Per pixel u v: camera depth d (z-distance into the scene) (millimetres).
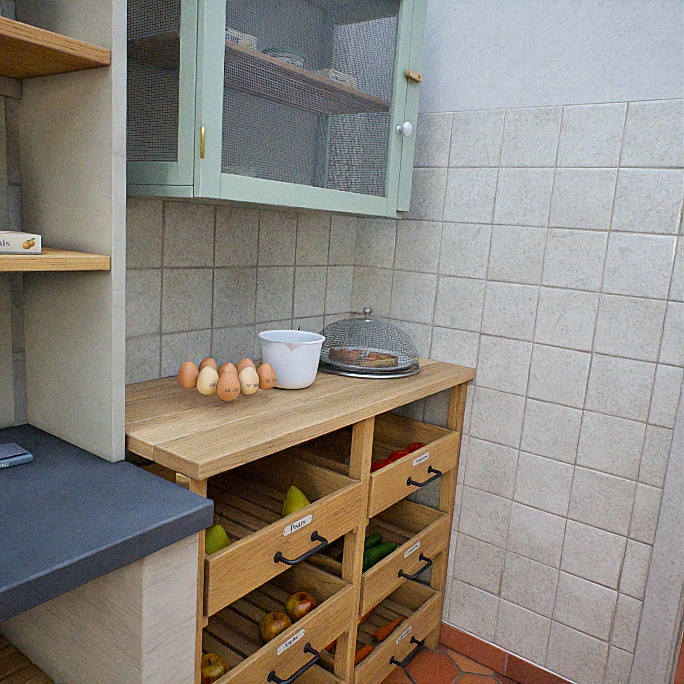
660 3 1396
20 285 1126
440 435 1784
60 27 964
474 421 1779
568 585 1666
